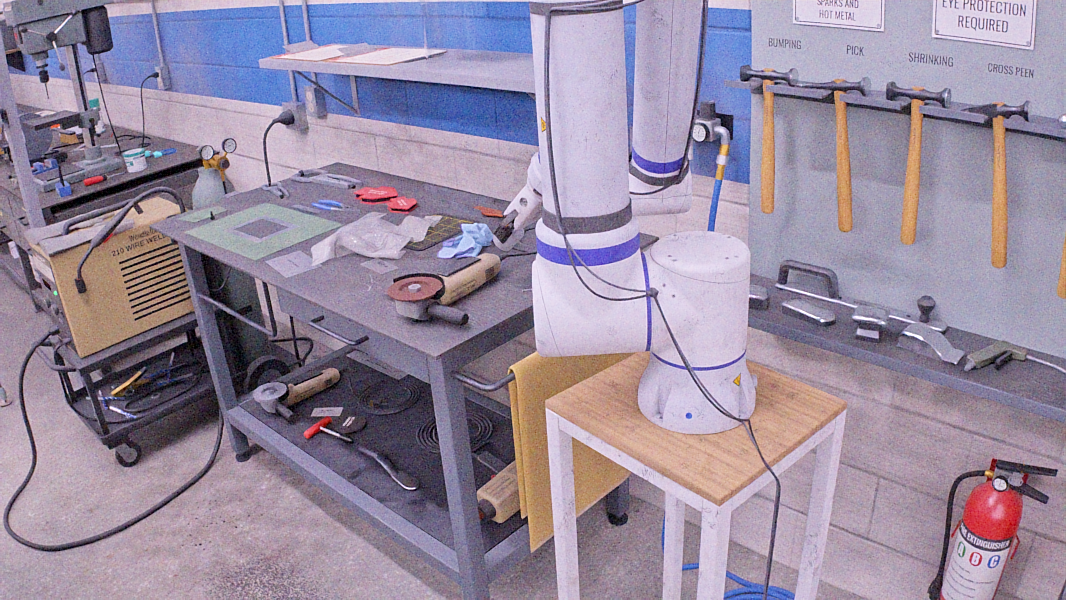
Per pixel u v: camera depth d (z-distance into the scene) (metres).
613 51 1.105
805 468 2.038
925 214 1.578
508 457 2.411
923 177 1.555
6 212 3.844
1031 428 1.570
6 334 3.947
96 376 3.474
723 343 1.259
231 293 3.102
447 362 1.706
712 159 1.919
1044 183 1.382
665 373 1.311
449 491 1.863
